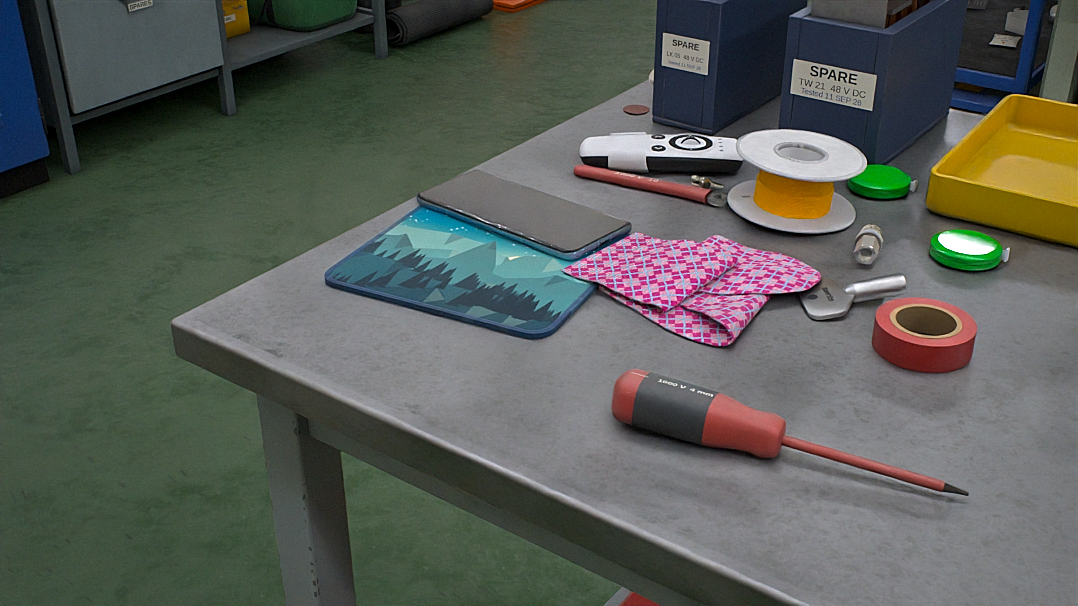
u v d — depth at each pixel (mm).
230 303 835
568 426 707
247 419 2203
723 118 1108
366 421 727
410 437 708
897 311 782
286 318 817
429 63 3961
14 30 2896
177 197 3050
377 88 3752
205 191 3081
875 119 999
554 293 837
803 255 895
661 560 623
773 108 1163
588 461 677
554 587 1819
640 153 1015
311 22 3767
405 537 1919
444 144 3351
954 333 758
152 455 2109
